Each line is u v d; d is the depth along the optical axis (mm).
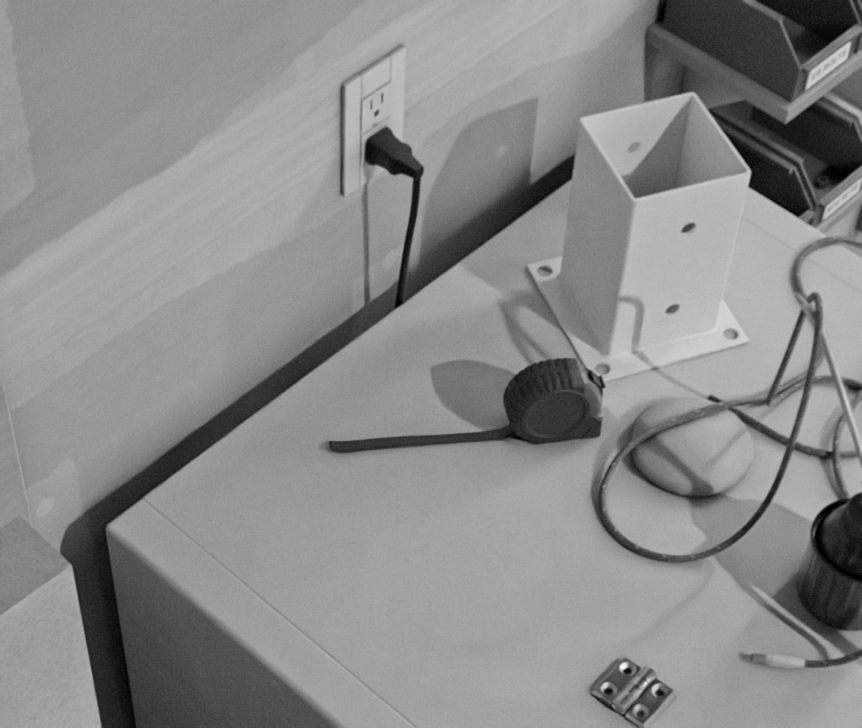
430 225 1692
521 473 1541
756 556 1493
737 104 1986
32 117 1226
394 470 1543
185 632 1515
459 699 1415
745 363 1613
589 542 1501
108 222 1351
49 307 1360
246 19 1327
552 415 1531
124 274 1402
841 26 1729
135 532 1506
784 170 1889
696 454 1535
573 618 1458
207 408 1600
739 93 1730
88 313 1398
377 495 1528
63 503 1524
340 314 1669
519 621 1456
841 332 1635
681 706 1412
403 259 1603
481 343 1625
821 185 1968
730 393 1593
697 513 1518
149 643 1592
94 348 1430
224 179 1423
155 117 1319
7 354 1356
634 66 1795
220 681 1522
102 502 1566
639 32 1762
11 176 1246
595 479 1538
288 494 1528
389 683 1424
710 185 1481
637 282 1545
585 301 1622
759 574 1483
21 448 1437
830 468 1546
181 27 1281
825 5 1728
